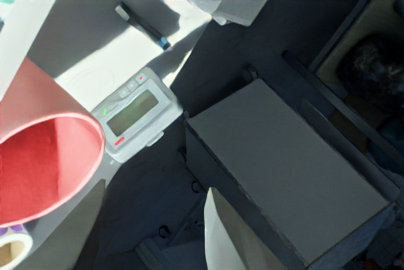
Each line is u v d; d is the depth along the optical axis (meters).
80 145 0.415
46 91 0.359
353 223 2.022
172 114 0.501
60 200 0.415
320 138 2.239
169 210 3.043
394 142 3.373
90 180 0.572
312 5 2.452
